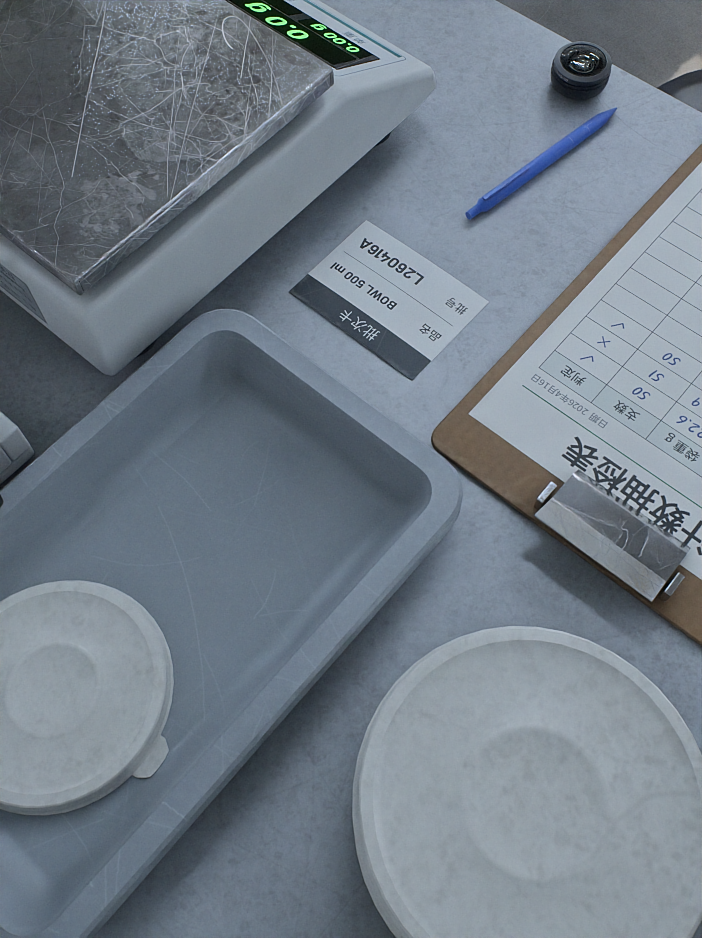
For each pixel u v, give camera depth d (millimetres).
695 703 469
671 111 647
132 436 518
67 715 458
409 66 599
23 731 455
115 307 492
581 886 373
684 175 616
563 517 494
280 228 575
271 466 524
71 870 432
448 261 592
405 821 384
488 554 505
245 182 518
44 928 397
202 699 467
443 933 366
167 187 488
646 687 406
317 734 464
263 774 456
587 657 413
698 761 392
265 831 445
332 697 472
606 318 567
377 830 382
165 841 411
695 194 609
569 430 534
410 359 559
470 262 592
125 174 492
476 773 392
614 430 533
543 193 616
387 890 371
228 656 477
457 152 633
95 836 440
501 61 670
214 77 523
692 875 374
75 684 465
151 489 519
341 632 451
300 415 529
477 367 558
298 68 525
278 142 528
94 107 513
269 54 530
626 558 485
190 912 430
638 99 652
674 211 603
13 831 441
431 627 488
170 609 488
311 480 520
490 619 489
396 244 597
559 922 368
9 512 481
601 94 655
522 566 502
